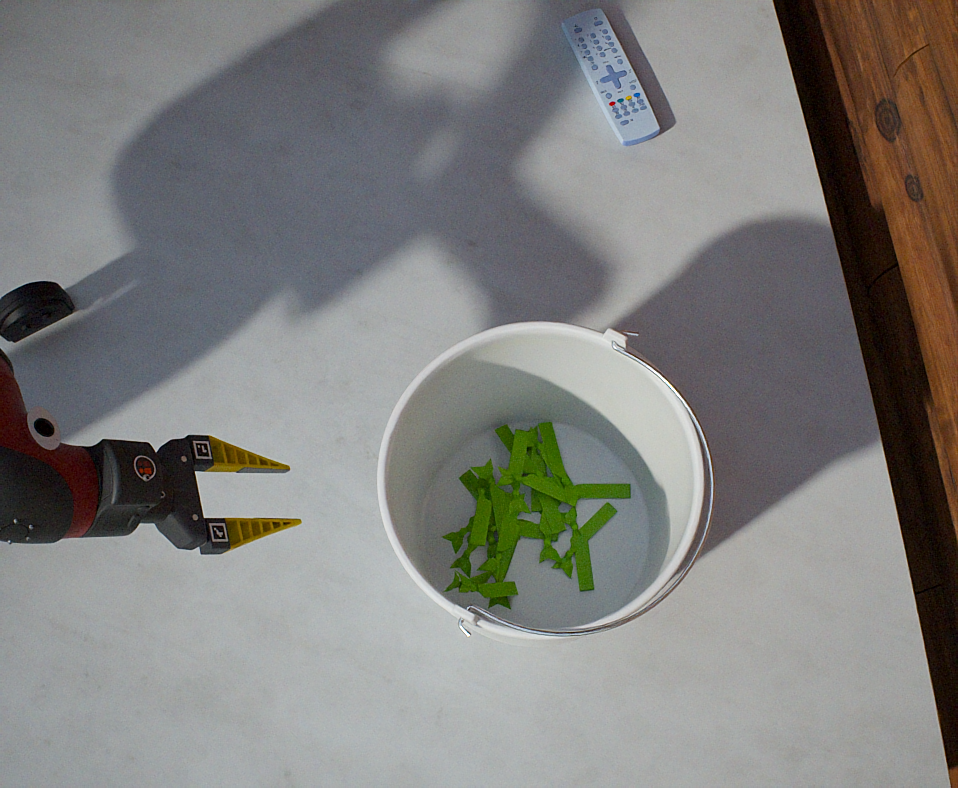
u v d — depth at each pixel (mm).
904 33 1680
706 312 1828
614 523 1755
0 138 1893
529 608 1730
